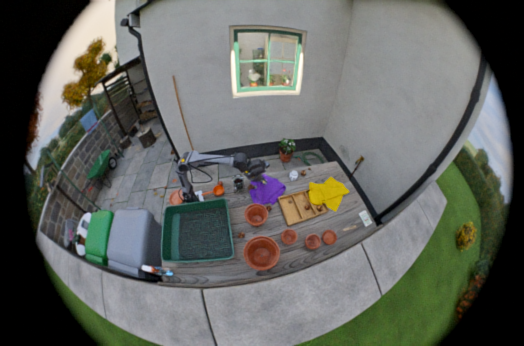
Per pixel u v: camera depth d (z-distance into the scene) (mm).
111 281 176
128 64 1462
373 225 774
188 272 559
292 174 1013
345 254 381
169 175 2063
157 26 560
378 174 1351
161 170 2123
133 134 2935
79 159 980
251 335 201
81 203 931
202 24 764
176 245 651
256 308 270
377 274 307
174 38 766
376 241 397
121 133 2551
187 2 488
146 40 618
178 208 767
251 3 698
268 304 280
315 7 772
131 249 521
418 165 799
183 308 230
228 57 1146
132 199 1643
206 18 723
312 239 724
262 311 264
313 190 916
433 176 633
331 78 1579
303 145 2485
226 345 163
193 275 553
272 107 1779
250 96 1584
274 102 1727
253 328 220
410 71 590
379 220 1349
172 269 547
